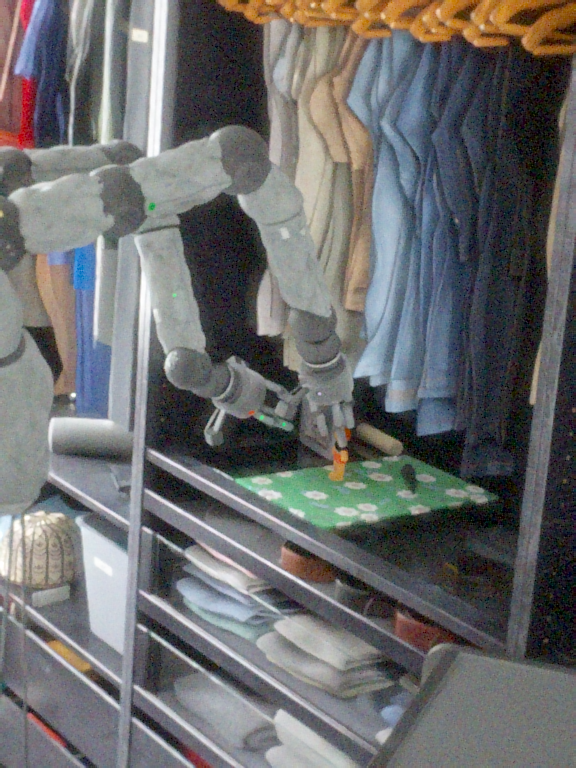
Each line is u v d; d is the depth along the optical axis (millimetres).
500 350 2443
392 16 2373
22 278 3644
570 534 2110
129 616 3000
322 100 2613
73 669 3221
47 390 2391
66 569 3491
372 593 2494
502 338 2439
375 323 2633
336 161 2665
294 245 2439
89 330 3460
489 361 2431
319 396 2641
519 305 2384
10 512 2405
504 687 1610
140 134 2933
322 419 2730
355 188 2684
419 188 2512
